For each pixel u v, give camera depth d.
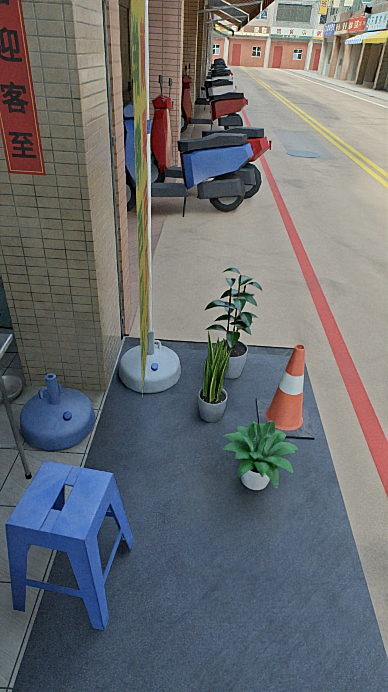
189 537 1.691
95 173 1.837
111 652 1.359
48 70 1.526
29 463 1.947
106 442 2.071
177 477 1.923
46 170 1.721
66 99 1.576
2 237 1.890
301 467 2.004
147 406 2.291
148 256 2.086
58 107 1.591
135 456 2.009
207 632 1.419
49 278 1.994
